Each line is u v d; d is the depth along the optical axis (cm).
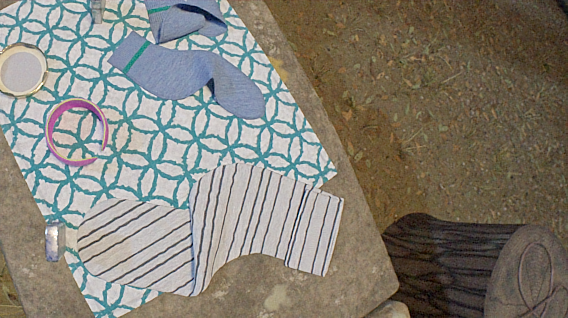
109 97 41.5
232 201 37.4
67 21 44.6
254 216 36.9
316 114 40.9
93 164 39.1
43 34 44.0
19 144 39.8
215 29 44.0
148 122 40.6
